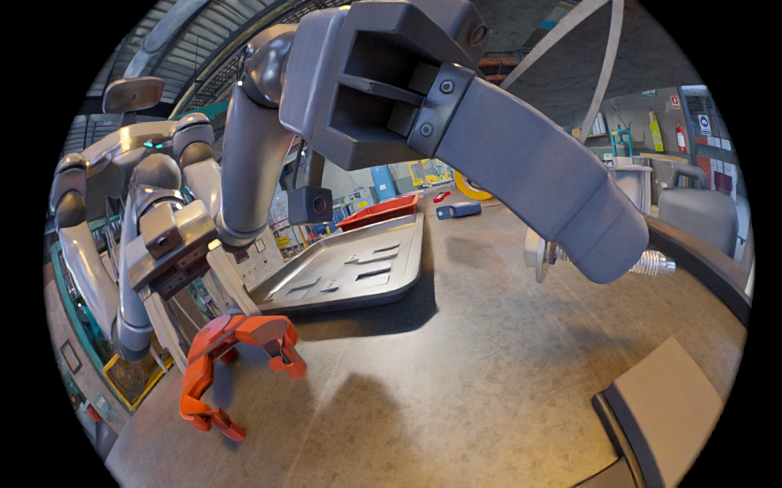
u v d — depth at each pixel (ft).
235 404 0.271
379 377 0.299
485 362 0.268
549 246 0.223
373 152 0.177
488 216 0.968
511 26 1.605
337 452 0.188
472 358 0.283
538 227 0.165
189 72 4.471
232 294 0.404
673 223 0.410
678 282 0.164
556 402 0.168
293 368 0.319
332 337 0.428
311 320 0.518
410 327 0.396
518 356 0.255
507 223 0.797
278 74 0.216
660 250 0.266
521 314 0.329
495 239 0.677
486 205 1.066
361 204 17.454
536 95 1.570
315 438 0.209
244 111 0.333
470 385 0.242
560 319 0.280
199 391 0.210
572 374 0.188
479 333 0.326
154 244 0.262
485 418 0.191
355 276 0.668
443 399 0.235
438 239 0.843
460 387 0.244
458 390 0.241
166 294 0.353
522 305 0.349
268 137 0.434
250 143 0.412
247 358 0.410
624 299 0.236
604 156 8.671
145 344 0.515
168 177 0.401
